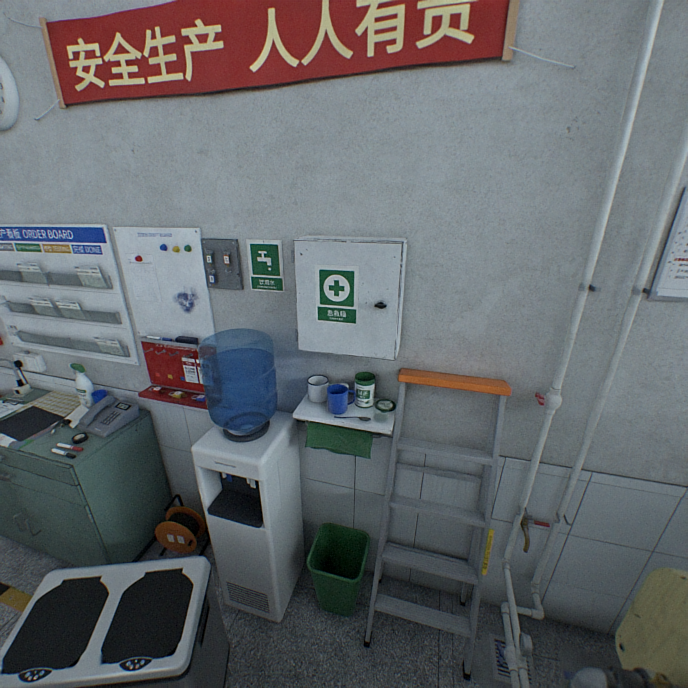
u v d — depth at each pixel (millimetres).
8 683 878
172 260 1404
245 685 1347
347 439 1289
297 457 1528
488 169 996
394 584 1726
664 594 677
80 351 1777
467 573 1289
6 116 1347
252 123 1133
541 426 1192
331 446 1327
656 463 1172
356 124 1049
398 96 991
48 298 1698
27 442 1539
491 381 1183
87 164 1368
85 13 1148
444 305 1179
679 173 836
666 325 1013
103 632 991
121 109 1241
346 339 1176
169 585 1114
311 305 1166
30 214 1550
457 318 1183
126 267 1485
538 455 1225
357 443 1281
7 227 1600
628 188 920
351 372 1381
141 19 1085
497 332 1162
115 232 1433
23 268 1634
